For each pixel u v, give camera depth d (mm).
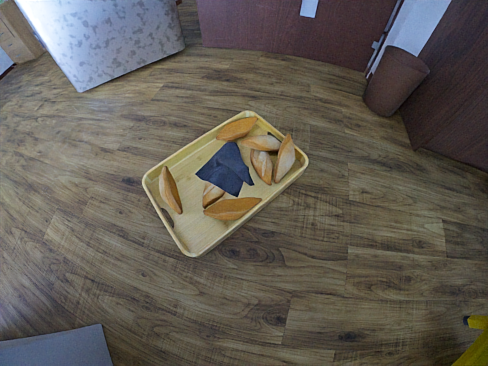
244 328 393
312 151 646
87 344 293
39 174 620
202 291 439
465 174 590
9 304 351
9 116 896
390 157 634
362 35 739
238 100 779
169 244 499
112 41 711
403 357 310
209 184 537
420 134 609
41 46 1458
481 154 477
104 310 397
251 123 642
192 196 562
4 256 432
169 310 412
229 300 429
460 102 399
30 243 471
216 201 554
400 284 416
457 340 294
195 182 585
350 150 648
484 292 344
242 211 486
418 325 348
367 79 882
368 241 488
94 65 757
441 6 391
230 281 452
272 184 578
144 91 844
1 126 846
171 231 469
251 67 915
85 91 904
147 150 659
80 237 497
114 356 336
